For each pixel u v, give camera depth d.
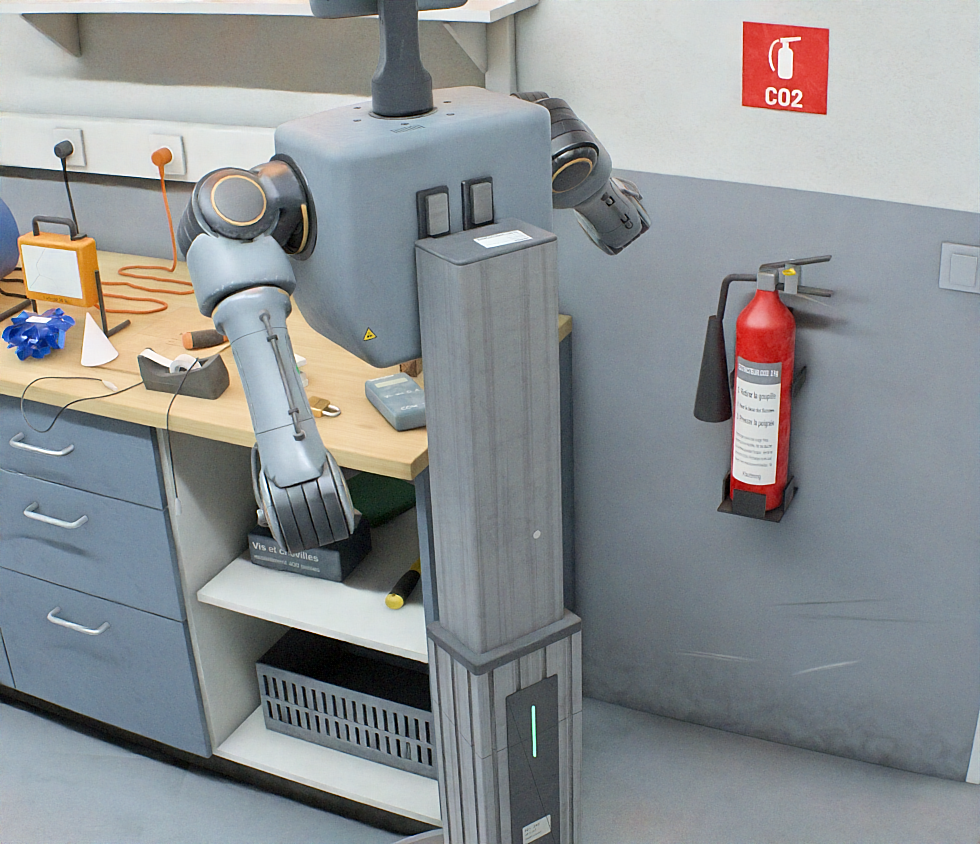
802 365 2.581
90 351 2.597
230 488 2.722
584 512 2.924
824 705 2.868
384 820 2.754
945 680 2.720
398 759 2.733
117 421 2.508
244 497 2.772
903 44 2.259
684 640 2.951
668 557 2.882
